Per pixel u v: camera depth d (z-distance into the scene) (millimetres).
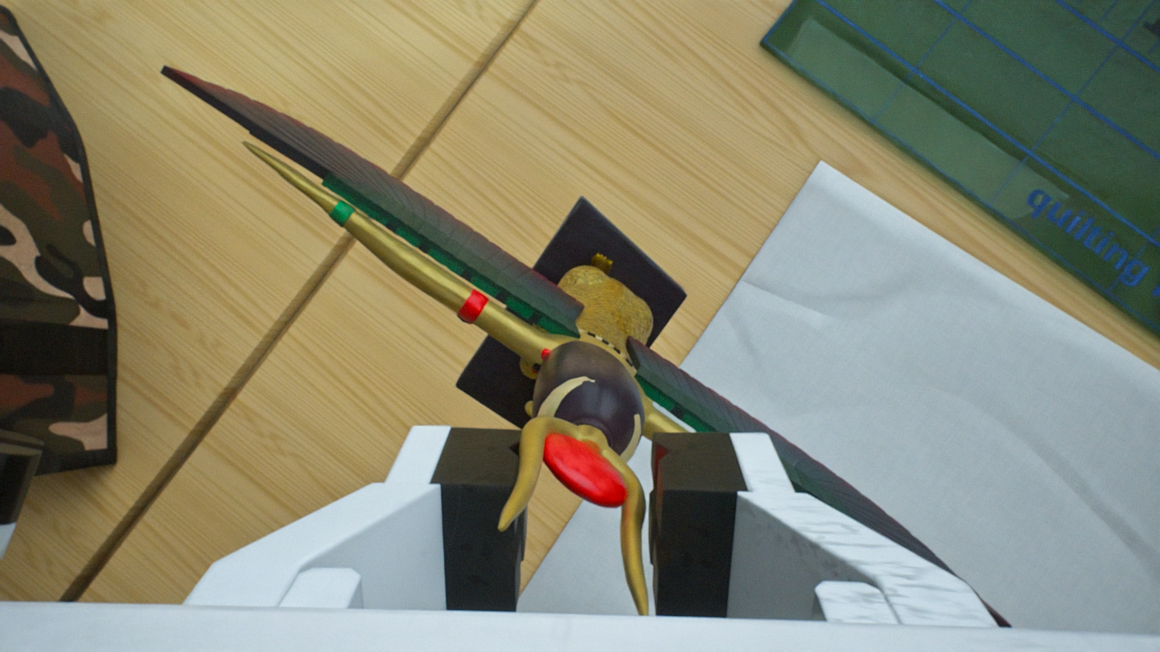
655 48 298
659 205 294
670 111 296
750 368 288
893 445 283
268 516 296
